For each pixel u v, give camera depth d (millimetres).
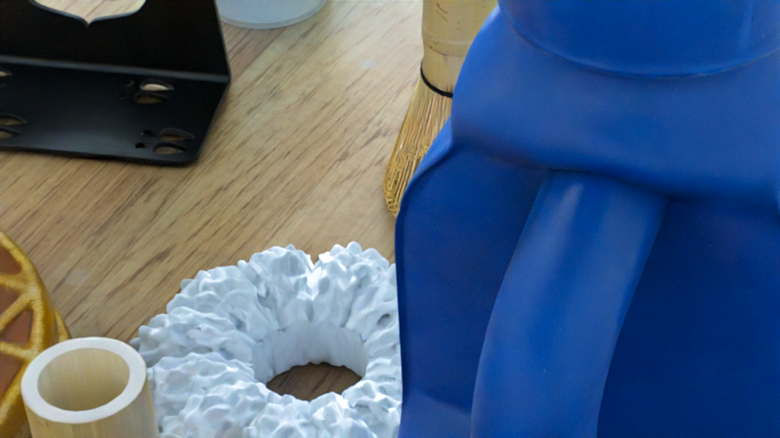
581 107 347
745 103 346
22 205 696
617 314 342
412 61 755
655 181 346
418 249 397
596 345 338
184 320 602
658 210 354
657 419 400
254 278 624
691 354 384
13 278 608
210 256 670
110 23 737
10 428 562
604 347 339
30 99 739
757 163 345
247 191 697
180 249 674
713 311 374
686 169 344
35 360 479
